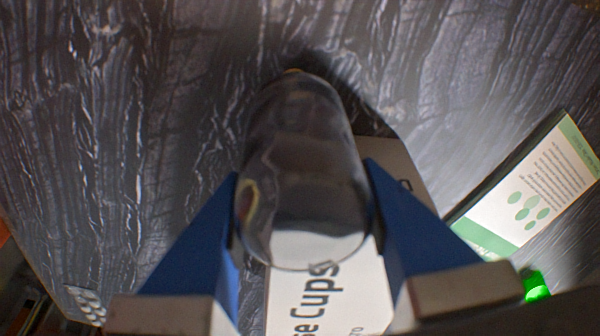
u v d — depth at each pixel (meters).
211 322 0.064
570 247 0.288
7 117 0.162
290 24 0.146
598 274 0.347
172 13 0.138
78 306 0.310
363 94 0.171
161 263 0.079
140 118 0.172
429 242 0.077
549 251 0.286
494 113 0.180
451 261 0.072
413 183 0.156
